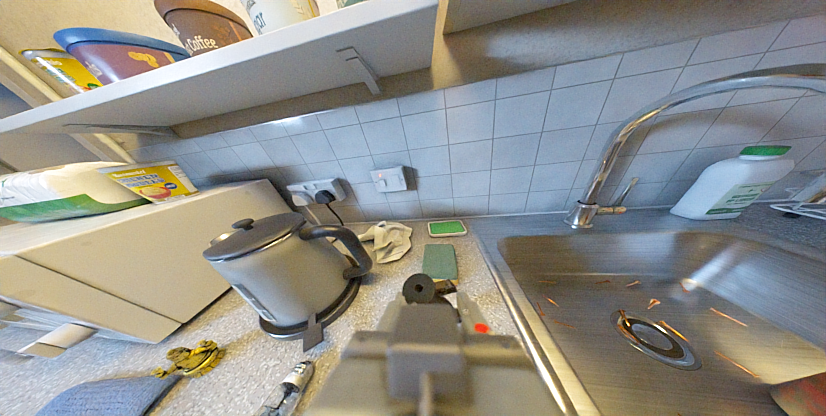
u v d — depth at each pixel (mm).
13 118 285
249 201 410
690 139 323
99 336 273
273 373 208
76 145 886
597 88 294
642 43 264
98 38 218
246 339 252
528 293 382
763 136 308
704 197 329
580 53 278
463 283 289
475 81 307
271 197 467
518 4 234
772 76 148
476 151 381
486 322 111
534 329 210
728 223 326
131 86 232
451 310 86
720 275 323
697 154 336
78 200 275
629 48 269
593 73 284
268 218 261
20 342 306
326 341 234
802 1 226
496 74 306
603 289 366
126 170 280
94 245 218
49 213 285
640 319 307
